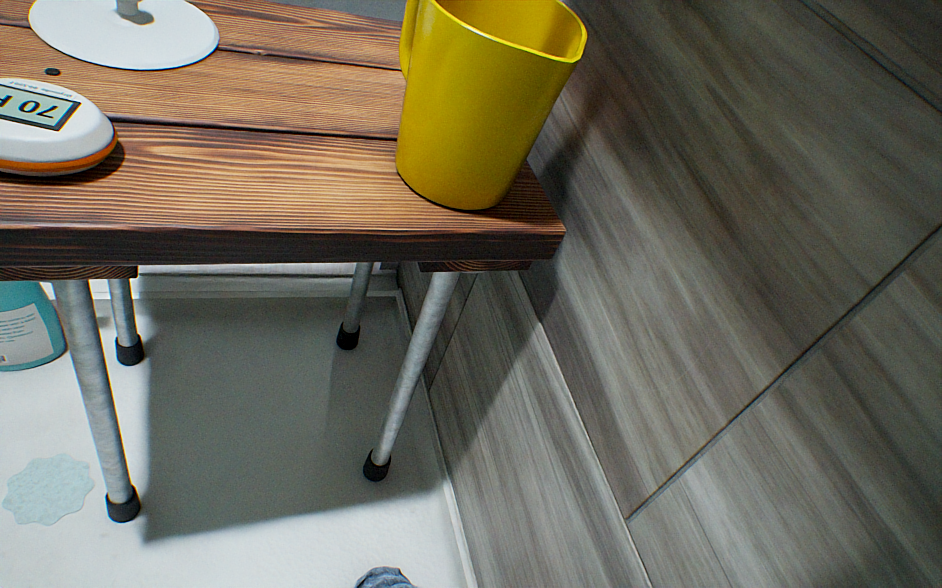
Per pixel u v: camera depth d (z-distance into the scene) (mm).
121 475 596
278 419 783
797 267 303
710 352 356
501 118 376
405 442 813
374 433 809
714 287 353
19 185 339
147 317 823
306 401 811
